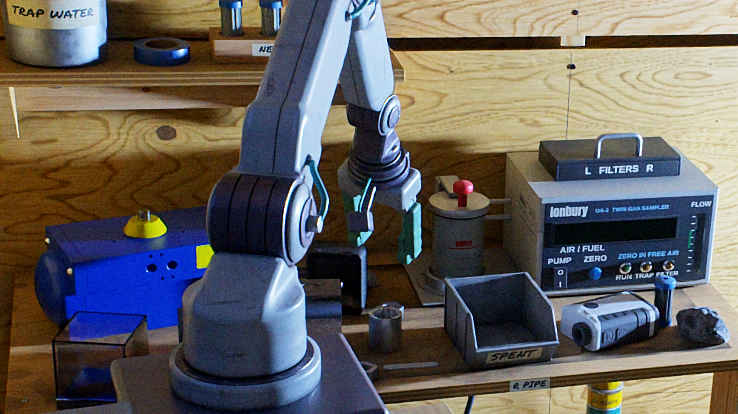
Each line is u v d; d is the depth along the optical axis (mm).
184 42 1868
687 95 2215
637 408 2416
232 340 1251
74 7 1765
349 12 1435
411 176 1751
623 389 2392
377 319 1842
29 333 1841
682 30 2168
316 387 1314
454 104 2099
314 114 1360
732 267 2366
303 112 1322
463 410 2309
